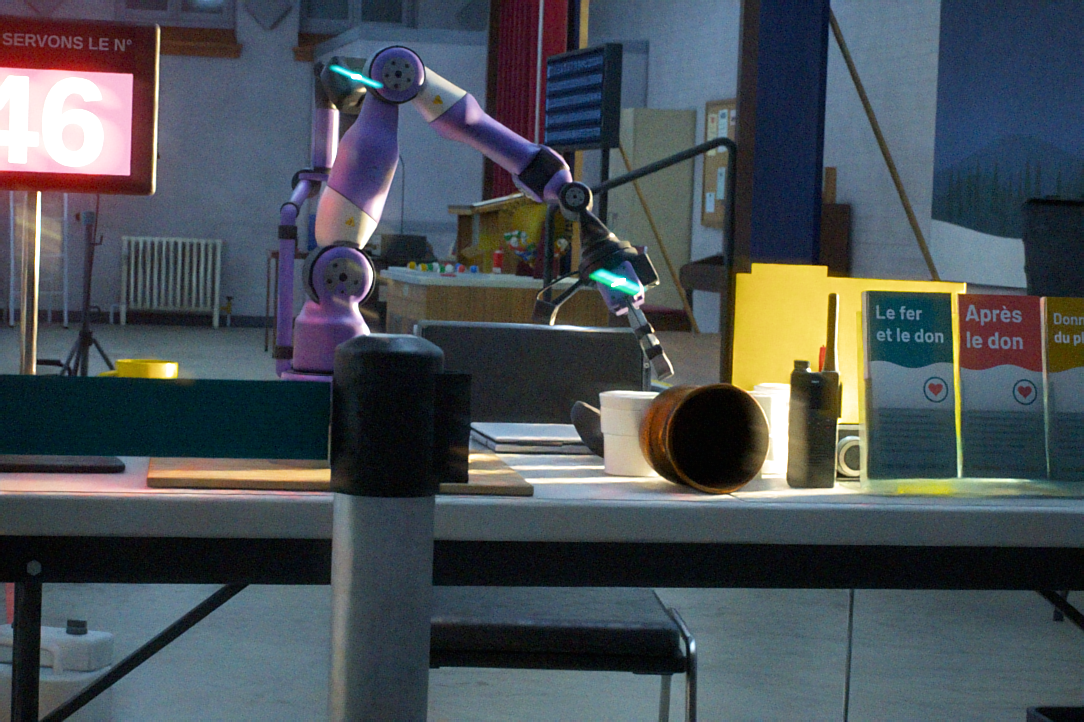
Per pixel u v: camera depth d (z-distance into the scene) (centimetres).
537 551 279.8
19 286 2178.7
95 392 159.2
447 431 162.0
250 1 2196.3
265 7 2199.1
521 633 377.4
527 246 1057.1
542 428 341.5
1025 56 1257.1
